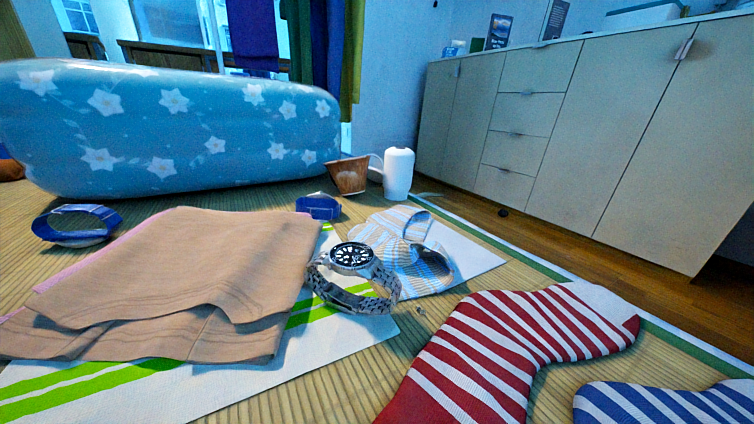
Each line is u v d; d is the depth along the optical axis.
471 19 2.221
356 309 0.220
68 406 0.147
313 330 0.208
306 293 0.247
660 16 1.147
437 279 0.273
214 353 0.177
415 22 2.225
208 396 0.157
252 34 1.013
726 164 0.957
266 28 1.030
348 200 0.497
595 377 0.186
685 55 0.982
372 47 2.113
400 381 0.174
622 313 0.239
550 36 1.436
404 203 0.501
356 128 2.333
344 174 0.468
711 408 0.160
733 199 0.956
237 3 0.955
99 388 0.157
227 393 0.159
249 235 0.288
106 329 0.190
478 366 0.180
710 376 0.191
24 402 0.147
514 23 1.914
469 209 1.841
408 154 0.473
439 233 0.385
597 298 0.257
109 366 0.170
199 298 0.207
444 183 2.374
